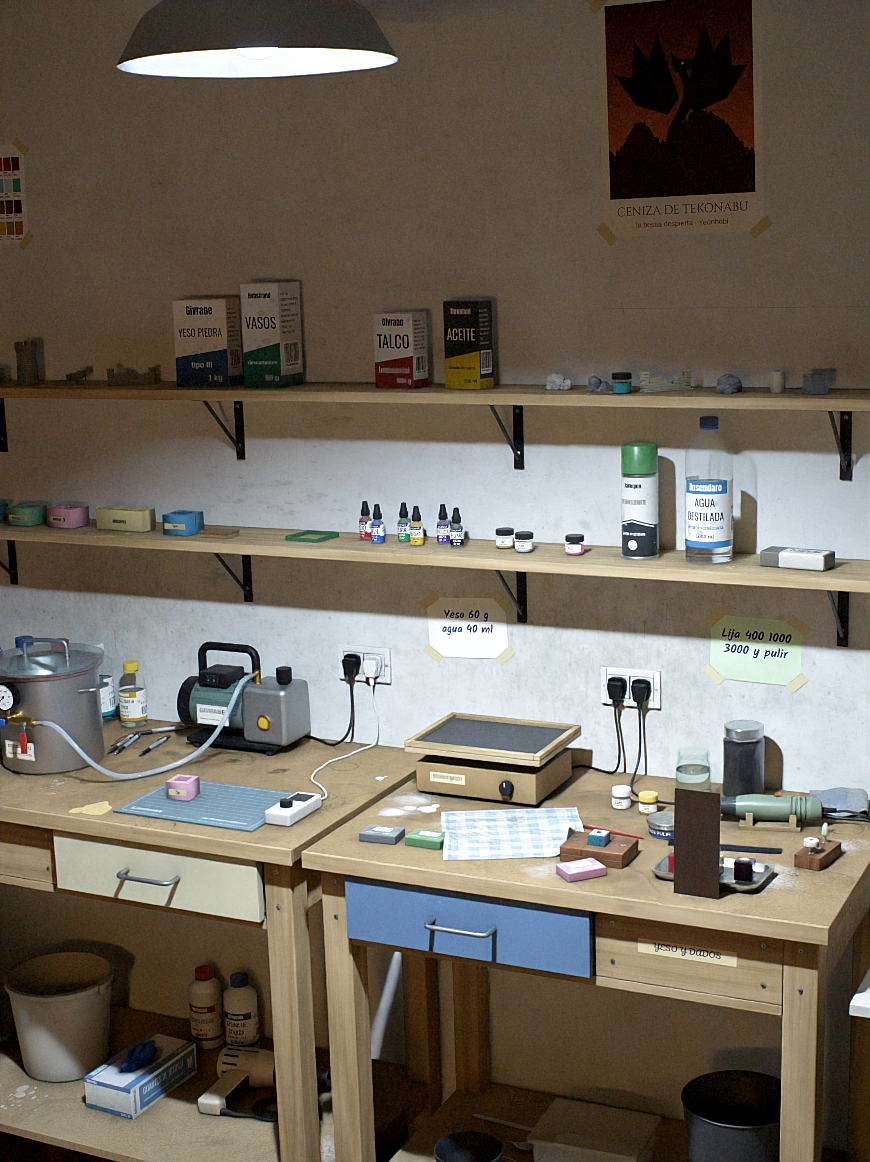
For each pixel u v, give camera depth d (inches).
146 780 130.60
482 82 123.57
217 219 135.39
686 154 118.03
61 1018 138.88
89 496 146.11
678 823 104.18
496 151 124.14
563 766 125.75
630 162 119.91
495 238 125.48
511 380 127.11
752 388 118.12
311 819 120.73
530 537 124.03
